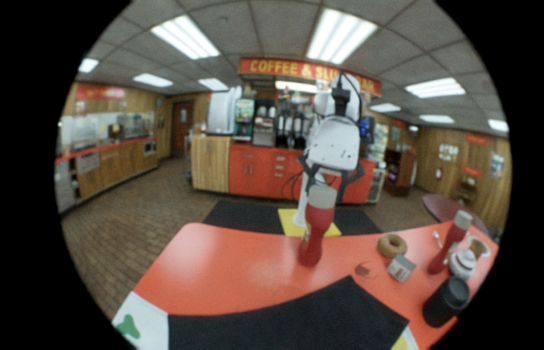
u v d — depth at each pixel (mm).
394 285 225
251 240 388
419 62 1016
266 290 240
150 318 98
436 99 1685
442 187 3089
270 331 151
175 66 1948
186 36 1107
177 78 2622
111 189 1779
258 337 137
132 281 603
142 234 1183
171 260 251
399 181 3257
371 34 942
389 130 4628
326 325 162
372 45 1150
